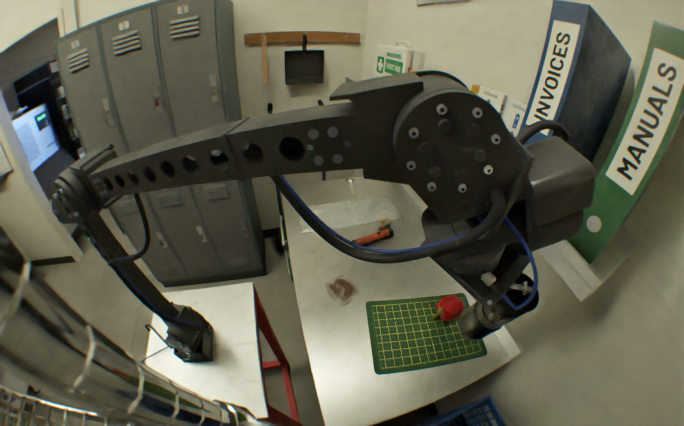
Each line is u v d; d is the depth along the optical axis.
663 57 0.084
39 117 1.172
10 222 1.014
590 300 0.375
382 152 0.132
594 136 0.296
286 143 0.168
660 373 0.173
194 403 0.078
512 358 0.583
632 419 0.194
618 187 0.171
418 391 0.539
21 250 1.195
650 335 0.219
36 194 1.087
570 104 0.224
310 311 0.721
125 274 0.311
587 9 0.141
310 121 0.125
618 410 0.237
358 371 0.583
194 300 0.665
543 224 0.134
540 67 0.236
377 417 0.486
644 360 0.218
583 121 0.257
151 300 0.362
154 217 1.231
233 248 1.568
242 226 1.477
